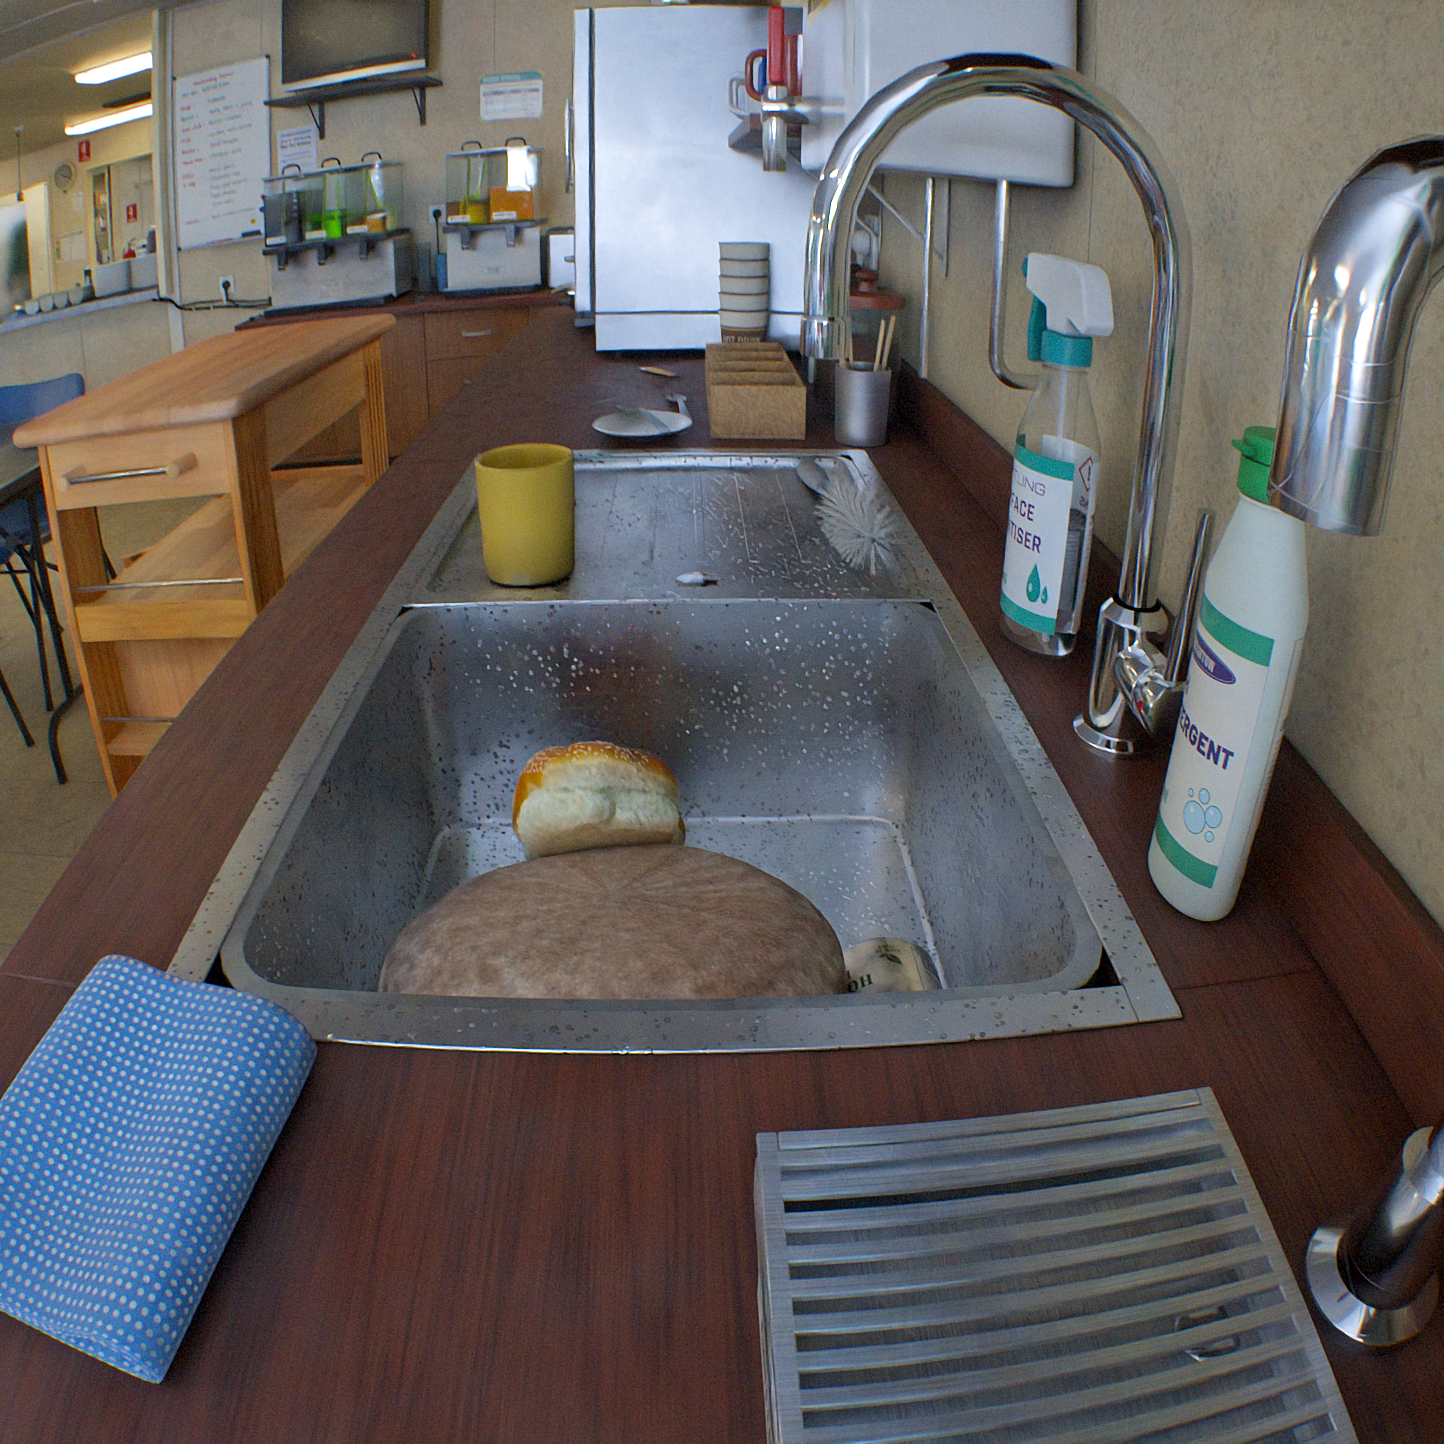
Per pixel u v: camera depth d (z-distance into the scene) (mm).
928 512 955
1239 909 447
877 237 1491
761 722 802
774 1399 238
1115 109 423
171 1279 251
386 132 4144
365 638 697
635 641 769
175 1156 286
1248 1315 241
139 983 344
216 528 1956
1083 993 402
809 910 547
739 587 777
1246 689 389
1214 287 512
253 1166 304
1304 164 397
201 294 4405
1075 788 542
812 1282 268
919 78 420
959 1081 366
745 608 760
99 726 1657
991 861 578
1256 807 410
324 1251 292
